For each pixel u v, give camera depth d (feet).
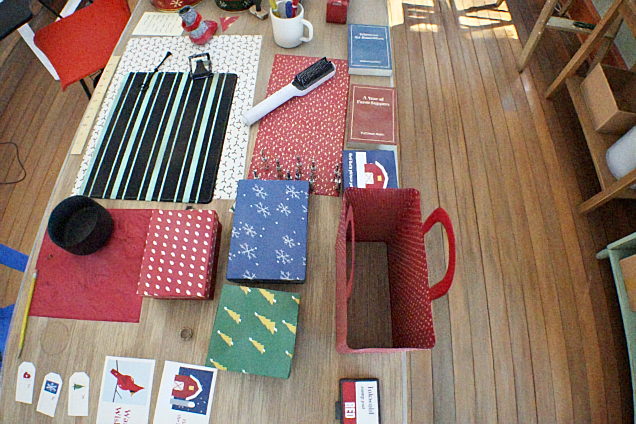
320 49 2.929
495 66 6.288
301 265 1.967
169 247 1.937
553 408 3.935
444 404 3.963
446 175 5.261
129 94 2.667
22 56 6.202
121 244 2.167
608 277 4.650
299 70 2.819
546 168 5.380
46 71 6.006
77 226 2.152
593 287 4.586
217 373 1.879
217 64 2.827
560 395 3.998
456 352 4.215
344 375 1.897
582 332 4.327
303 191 2.162
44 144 5.313
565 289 4.570
